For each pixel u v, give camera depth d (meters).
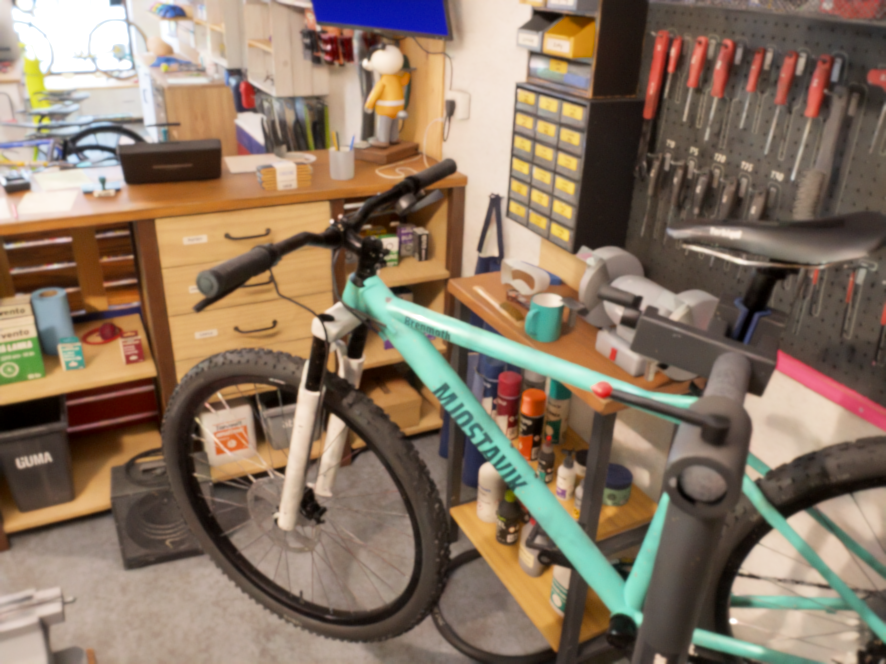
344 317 1.204
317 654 2.090
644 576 1.180
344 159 2.430
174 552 2.378
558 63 1.758
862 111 1.241
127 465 2.310
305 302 2.509
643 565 1.173
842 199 1.308
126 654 2.059
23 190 2.257
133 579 2.313
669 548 0.769
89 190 2.232
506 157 2.338
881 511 1.362
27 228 2.016
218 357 1.421
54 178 2.384
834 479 0.973
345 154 2.424
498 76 2.297
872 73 1.183
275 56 3.541
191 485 1.623
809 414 1.474
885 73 1.164
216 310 2.378
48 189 2.271
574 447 2.144
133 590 2.272
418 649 2.119
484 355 2.526
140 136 5.196
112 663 2.030
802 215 1.311
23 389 2.242
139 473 2.315
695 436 0.703
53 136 3.683
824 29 1.276
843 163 1.291
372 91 2.596
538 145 1.849
